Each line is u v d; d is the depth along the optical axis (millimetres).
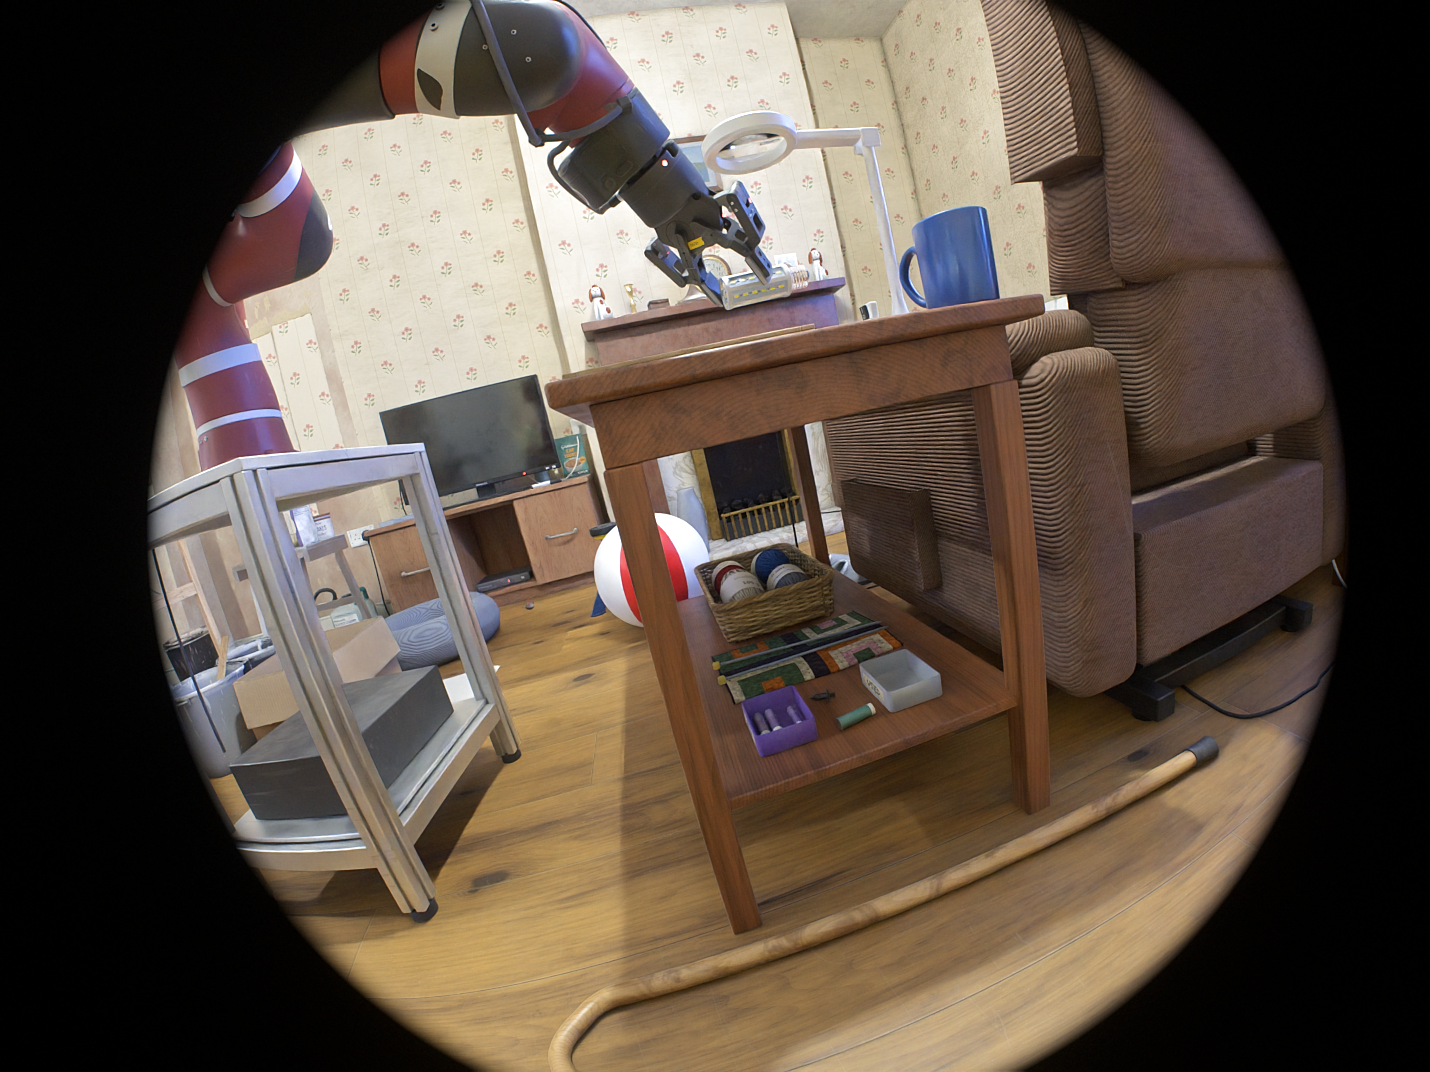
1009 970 447
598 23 2104
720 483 2505
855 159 2744
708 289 591
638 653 1463
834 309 2413
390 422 2198
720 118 2292
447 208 2360
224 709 1140
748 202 504
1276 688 691
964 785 716
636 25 2141
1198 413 596
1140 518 706
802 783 563
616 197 519
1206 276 544
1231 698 713
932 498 900
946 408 794
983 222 492
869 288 2869
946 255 500
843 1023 439
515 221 2440
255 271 594
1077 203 585
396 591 2194
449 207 2362
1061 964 434
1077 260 613
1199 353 571
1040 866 555
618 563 1474
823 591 949
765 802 779
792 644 863
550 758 1020
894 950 503
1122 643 650
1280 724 617
